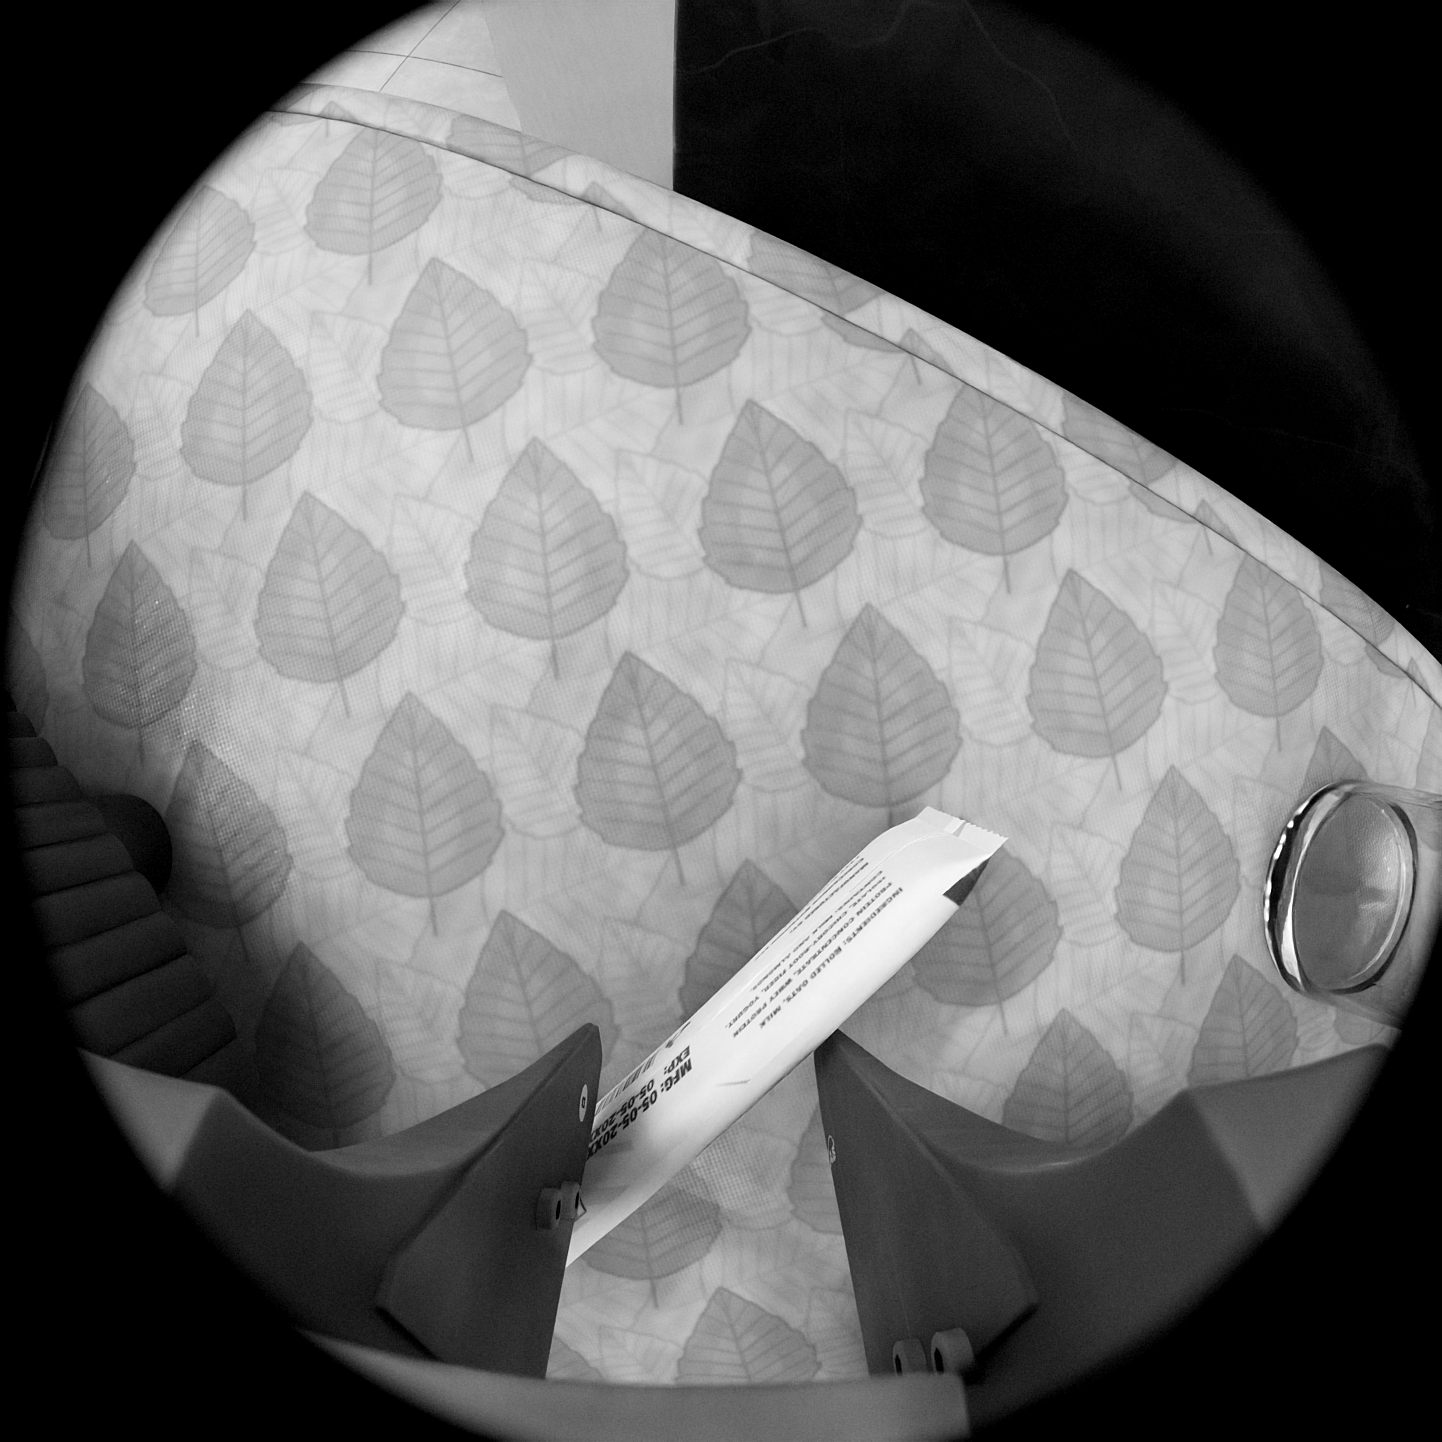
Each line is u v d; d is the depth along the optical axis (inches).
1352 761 6.51
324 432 6.08
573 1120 4.34
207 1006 4.81
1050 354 8.15
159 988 4.41
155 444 5.98
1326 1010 6.48
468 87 35.46
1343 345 5.59
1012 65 5.15
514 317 6.17
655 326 6.22
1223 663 6.44
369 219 6.11
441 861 6.08
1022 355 8.42
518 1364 2.99
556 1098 3.90
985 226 6.96
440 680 6.10
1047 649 6.34
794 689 6.23
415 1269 2.01
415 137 6.14
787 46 6.00
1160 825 6.38
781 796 6.22
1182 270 6.14
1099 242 6.40
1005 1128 3.00
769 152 7.39
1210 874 6.41
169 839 5.86
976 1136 2.91
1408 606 7.81
